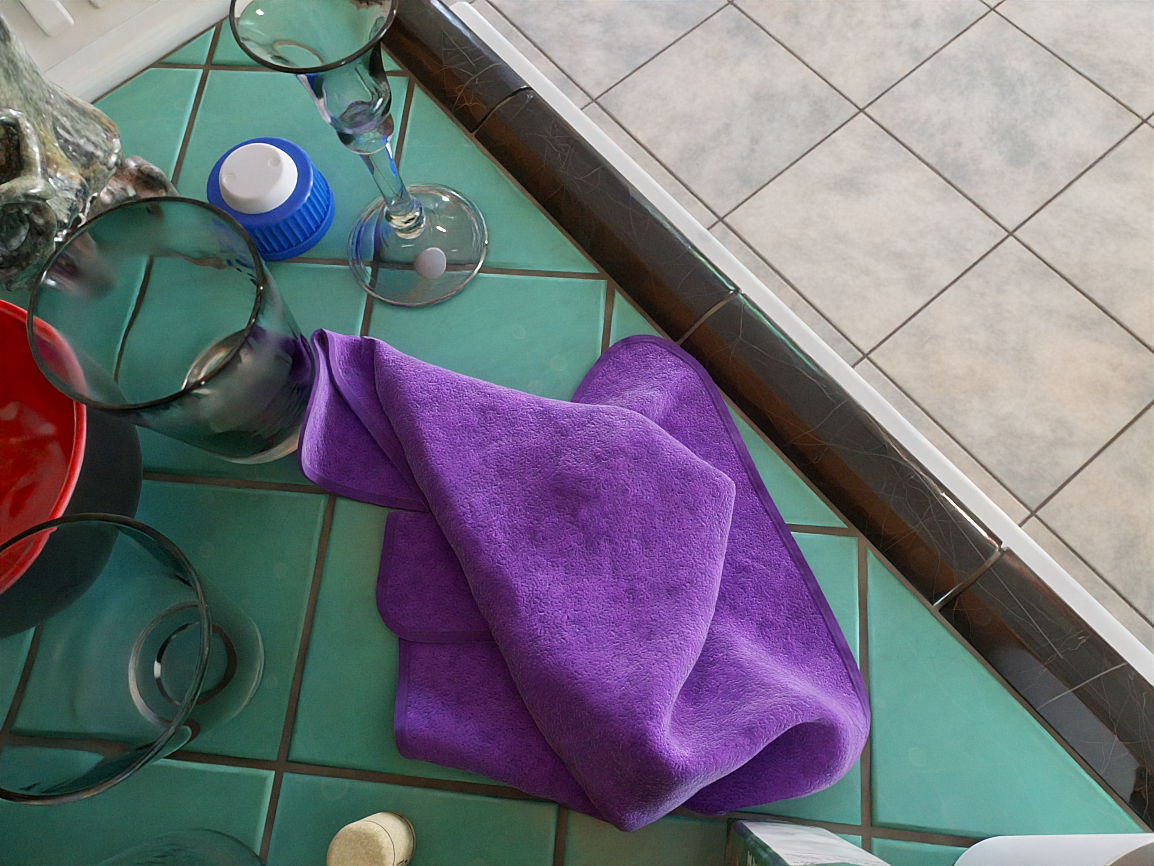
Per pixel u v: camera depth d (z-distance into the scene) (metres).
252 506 0.351
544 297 0.374
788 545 0.330
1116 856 0.196
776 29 1.555
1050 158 1.431
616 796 0.279
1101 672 0.304
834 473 0.337
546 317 0.371
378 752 0.316
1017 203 1.407
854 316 1.358
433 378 0.345
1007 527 0.389
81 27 0.446
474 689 0.311
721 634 0.316
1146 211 1.388
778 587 0.325
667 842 0.301
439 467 0.327
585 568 0.310
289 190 0.368
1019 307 1.346
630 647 0.291
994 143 1.448
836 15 1.557
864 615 0.323
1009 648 0.311
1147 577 1.200
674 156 1.478
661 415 0.349
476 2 1.619
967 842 0.296
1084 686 0.303
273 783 0.316
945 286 1.368
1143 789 0.294
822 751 0.283
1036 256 1.376
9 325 0.312
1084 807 0.296
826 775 0.283
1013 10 1.537
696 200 1.447
